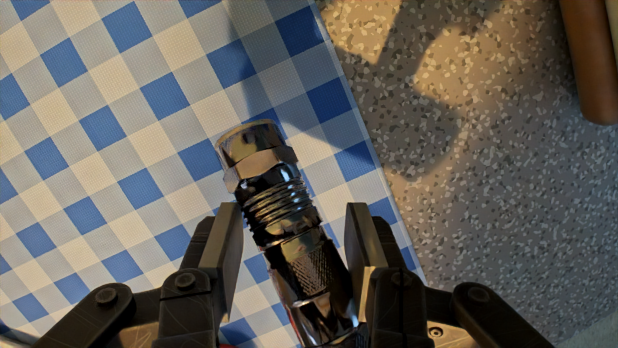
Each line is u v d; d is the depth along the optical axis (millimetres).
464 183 178
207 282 89
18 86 142
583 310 218
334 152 165
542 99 168
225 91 152
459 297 85
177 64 147
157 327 84
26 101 144
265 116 157
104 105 149
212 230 111
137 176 160
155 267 175
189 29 143
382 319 79
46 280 172
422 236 185
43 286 173
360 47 152
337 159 166
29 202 158
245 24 145
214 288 94
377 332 71
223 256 100
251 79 152
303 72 153
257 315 190
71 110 148
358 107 161
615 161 184
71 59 141
